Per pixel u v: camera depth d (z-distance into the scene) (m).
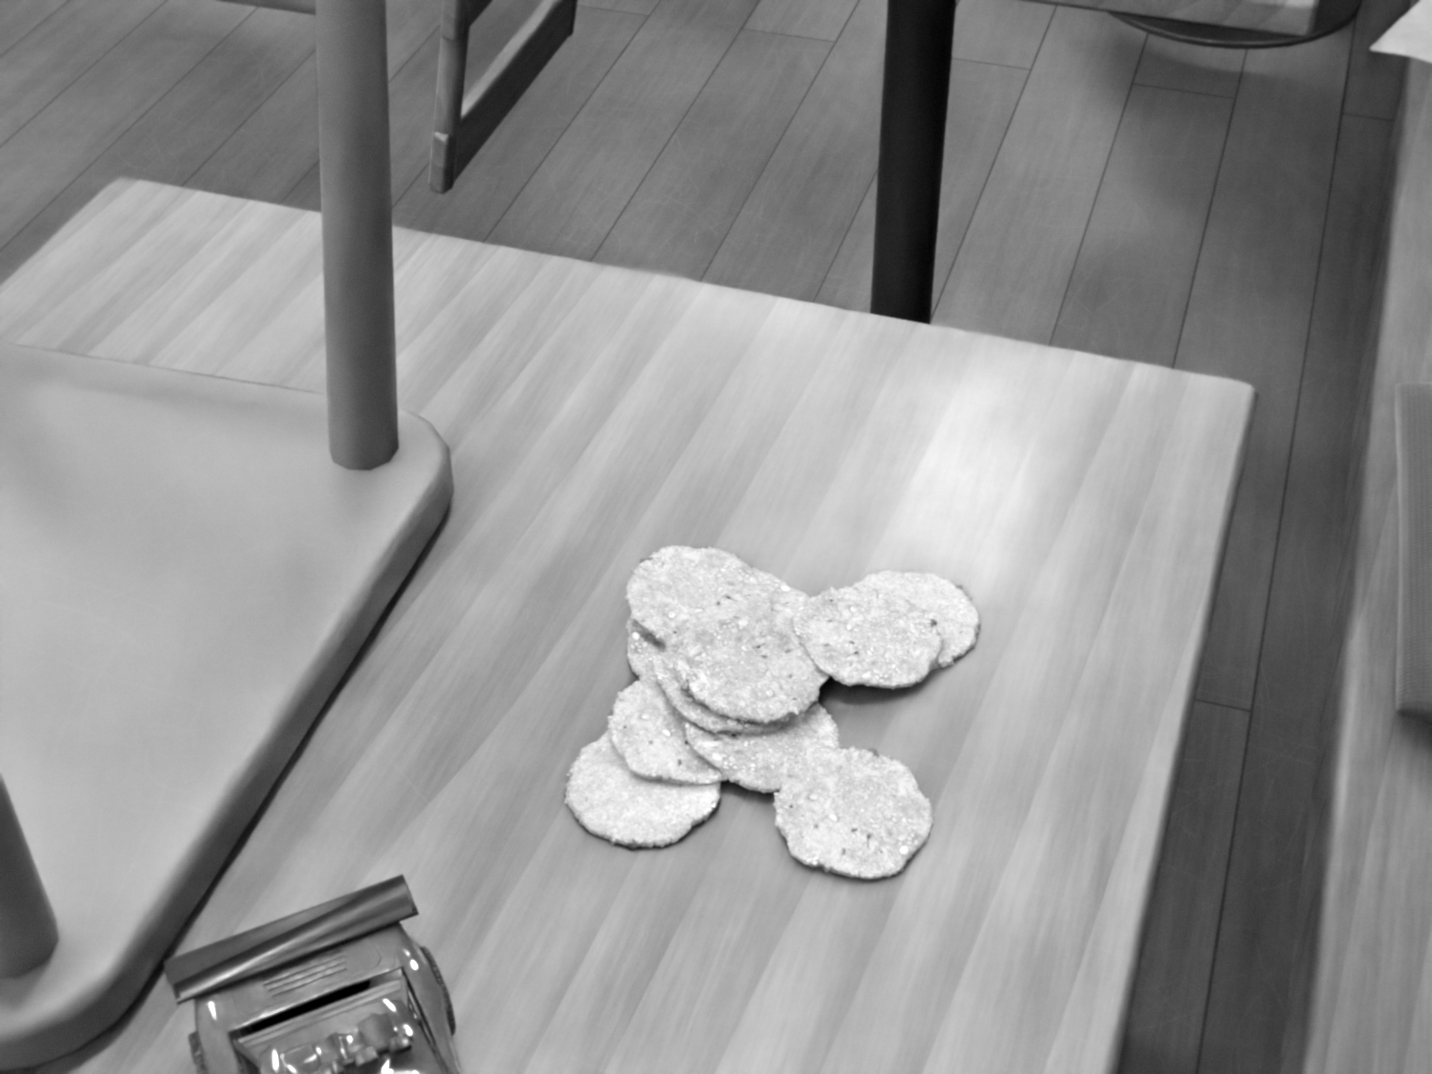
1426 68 1.915
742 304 1.113
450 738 0.865
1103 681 0.888
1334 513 2.108
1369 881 1.167
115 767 0.813
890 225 1.989
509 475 1.000
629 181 2.626
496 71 2.018
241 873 0.809
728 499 0.985
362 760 0.855
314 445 0.972
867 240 2.514
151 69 2.869
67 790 0.803
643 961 0.774
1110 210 2.564
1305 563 2.048
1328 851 1.189
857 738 0.863
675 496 0.987
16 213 2.577
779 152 2.680
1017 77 2.833
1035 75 2.837
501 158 2.673
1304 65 2.854
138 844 0.782
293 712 0.844
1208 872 1.744
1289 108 2.761
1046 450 1.013
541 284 1.129
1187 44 2.905
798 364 1.070
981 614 0.921
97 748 0.821
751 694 0.860
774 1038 0.747
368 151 0.855
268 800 0.838
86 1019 0.734
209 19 2.987
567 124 2.741
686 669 0.865
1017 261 2.476
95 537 0.921
